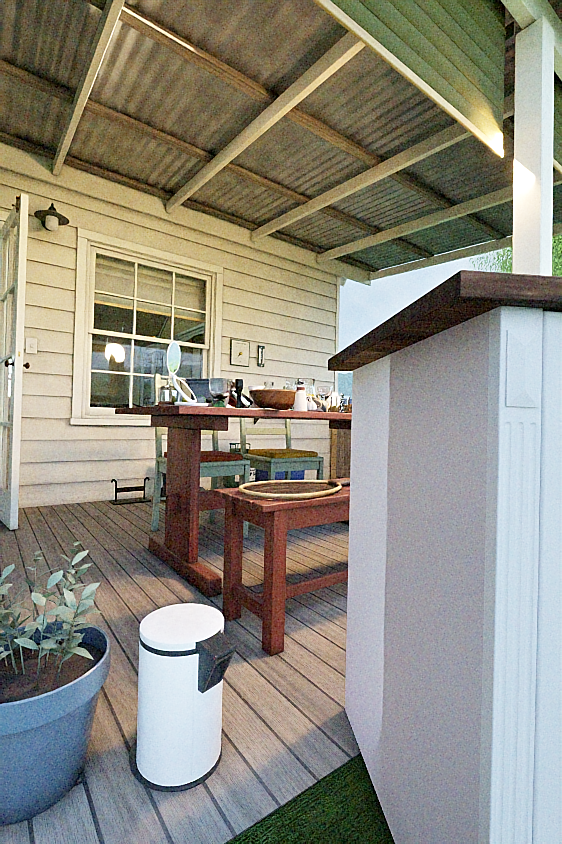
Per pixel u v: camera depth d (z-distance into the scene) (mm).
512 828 429
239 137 2595
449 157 2756
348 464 4622
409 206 3474
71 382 3238
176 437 1891
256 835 675
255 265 4265
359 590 890
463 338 502
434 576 559
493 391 440
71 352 3227
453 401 522
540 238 1440
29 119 2666
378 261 4892
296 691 1039
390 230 3849
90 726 774
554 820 432
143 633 785
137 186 3385
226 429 1592
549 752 432
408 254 4615
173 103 2418
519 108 1505
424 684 579
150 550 2119
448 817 506
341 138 2592
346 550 2209
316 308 4778
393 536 708
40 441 3117
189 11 1817
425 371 603
